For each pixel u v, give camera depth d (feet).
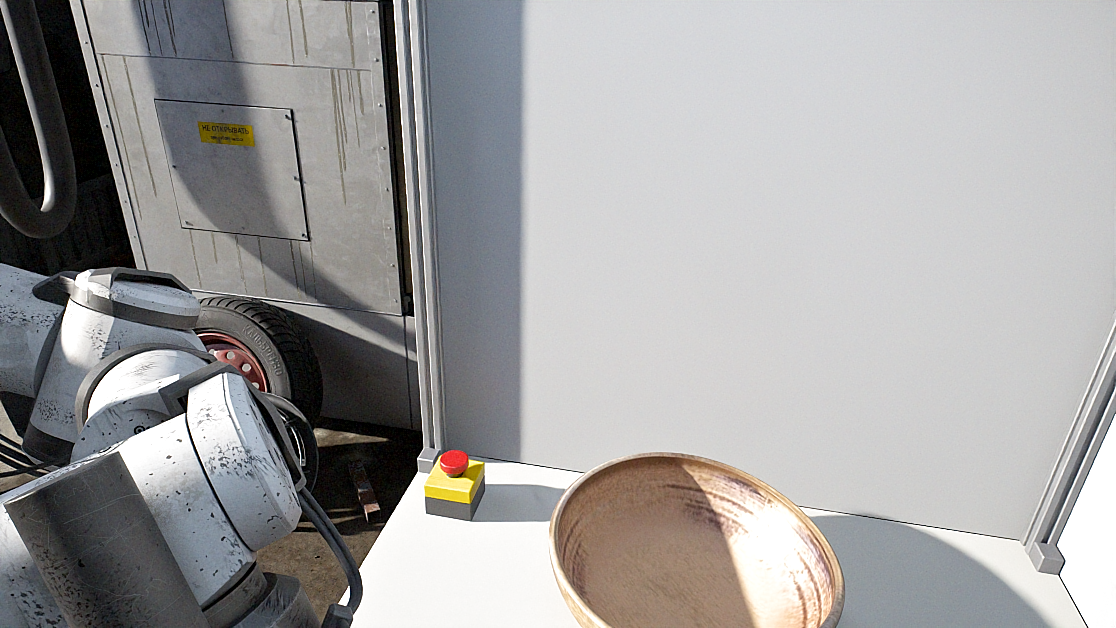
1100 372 2.801
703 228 2.951
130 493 0.780
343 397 7.728
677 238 2.992
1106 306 2.761
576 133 2.888
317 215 6.828
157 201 7.126
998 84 2.512
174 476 0.879
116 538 0.749
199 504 0.879
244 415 0.943
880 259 2.859
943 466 3.198
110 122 6.841
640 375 3.312
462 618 2.803
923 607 2.918
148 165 6.967
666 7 2.621
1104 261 2.692
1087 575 2.896
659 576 2.966
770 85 2.664
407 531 3.217
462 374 3.513
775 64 2.630
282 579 1.008
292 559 6.489
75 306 1.530
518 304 3.281
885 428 3.175
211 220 7.083
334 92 6.264
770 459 3.365
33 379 1.579
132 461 0.886
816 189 2.792
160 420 1.171
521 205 3.069
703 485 3.187
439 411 3.520
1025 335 2.872
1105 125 2.500
